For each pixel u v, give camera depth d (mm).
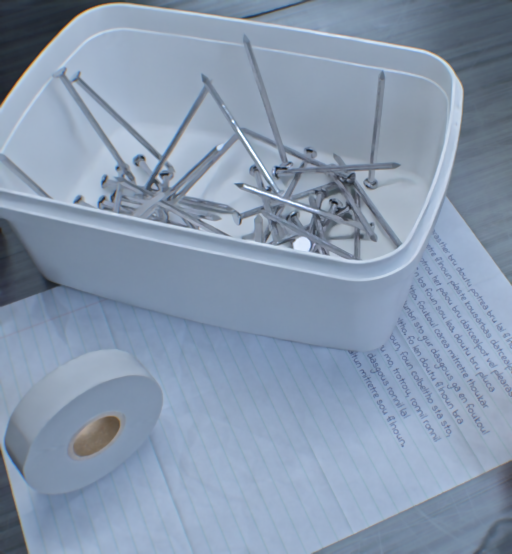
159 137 576
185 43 527
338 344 470
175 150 569
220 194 544
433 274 508
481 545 409
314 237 491
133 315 491
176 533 413
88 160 556
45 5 576
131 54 542
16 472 431
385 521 417
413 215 533
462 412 453
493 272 509
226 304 459
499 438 444
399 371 468
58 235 447
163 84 555
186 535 412
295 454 438
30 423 371
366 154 554
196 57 533
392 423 449
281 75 527
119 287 477
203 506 421
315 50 507
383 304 435
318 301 433
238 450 440
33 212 424
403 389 461
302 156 545
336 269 400
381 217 521
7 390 460
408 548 409
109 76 550
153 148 540
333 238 522
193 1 628
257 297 444
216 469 433
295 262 403
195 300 464
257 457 437
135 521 416
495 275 508
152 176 533
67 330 484
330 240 521
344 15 662
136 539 410
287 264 403
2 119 461
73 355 474
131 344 479
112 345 478
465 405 455
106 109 519
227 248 408
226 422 449
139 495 424
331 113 539
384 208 537
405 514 419
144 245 418
